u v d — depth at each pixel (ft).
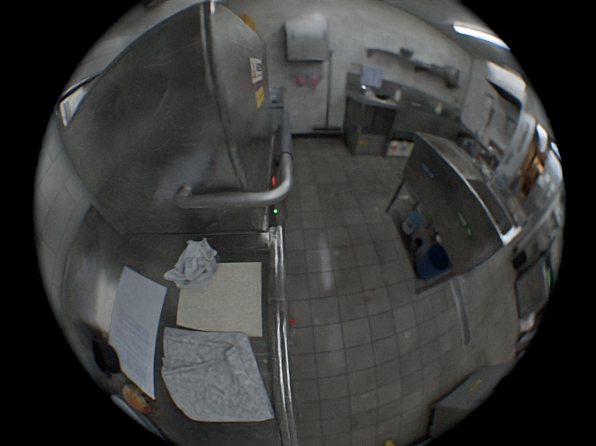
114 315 0.640
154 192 0.892
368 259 4.006
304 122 7.682
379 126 7.838
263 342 0.806
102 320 0.516
